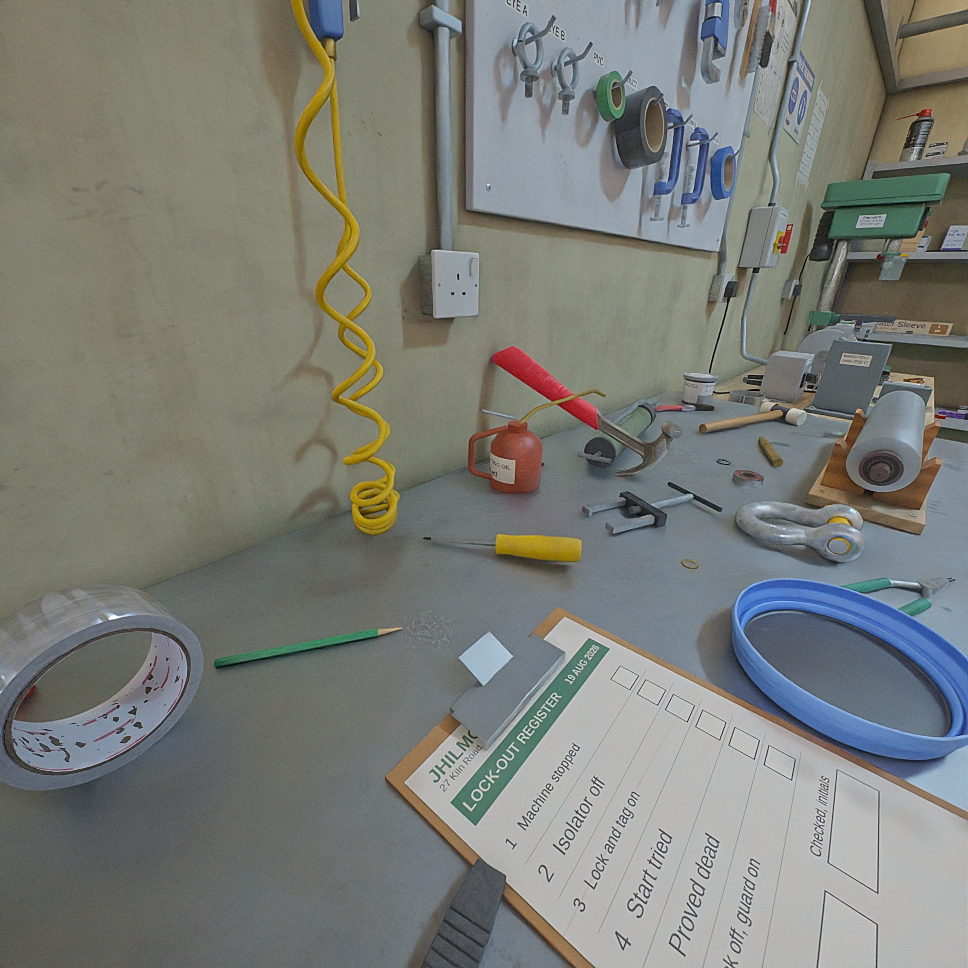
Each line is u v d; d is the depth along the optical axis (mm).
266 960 216
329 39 420
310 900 238
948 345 2365
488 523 616
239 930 226
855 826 272
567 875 248
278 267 488
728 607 465
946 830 270
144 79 367
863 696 359
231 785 292
